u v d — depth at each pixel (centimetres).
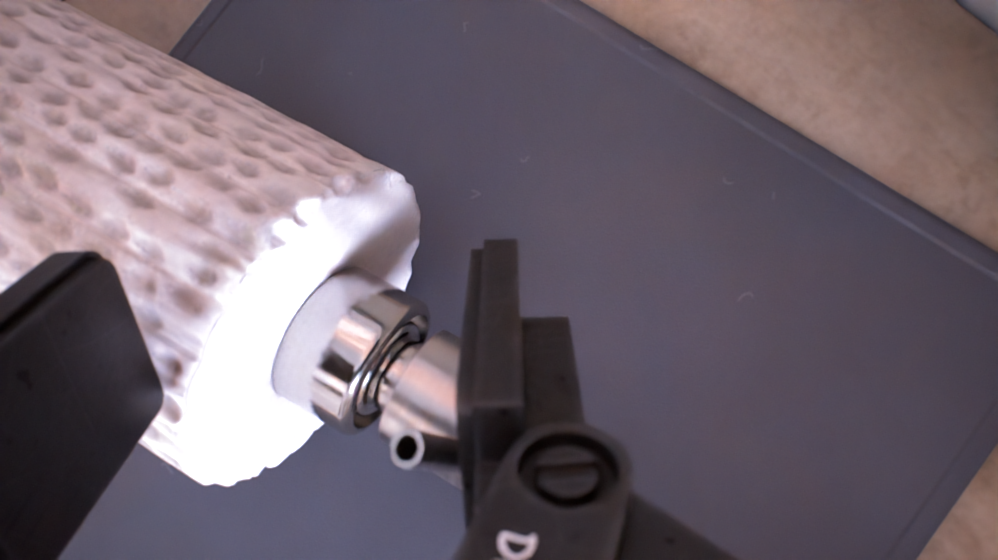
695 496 16.8
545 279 18.3
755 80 18.6
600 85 19.0
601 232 18.3
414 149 19.5
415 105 19.7
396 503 17.9
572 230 18.4
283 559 18.0
